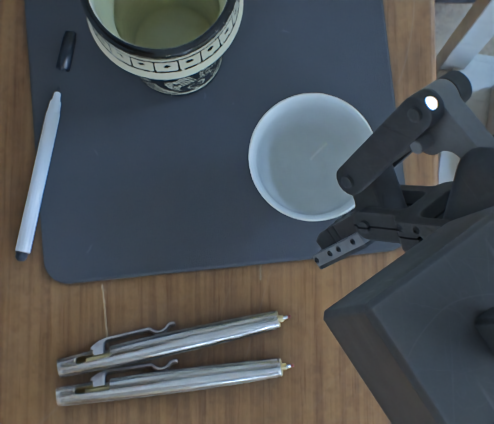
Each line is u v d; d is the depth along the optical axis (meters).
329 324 0.214
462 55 1.197
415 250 0.216
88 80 0.531
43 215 0.522
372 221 0.319
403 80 0.534
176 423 0.511
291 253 0.519
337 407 0.512
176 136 0.527
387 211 0.314
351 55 0.533
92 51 0.533
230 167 0.525
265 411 0.511
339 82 0.531
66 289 0.519
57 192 0.523
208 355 0.515
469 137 0.277
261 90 0.531
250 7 0.537
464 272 0.193
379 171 0.304
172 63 0.429
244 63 0.533
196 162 0.525
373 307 0.187
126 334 0.512
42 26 0.535
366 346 0.199
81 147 0.526
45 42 0.534
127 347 0.502
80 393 0.508
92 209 0.522
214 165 0.525
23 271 0.521
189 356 0.515
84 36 0.534
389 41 0.537
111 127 0.528
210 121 0.528
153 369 0.514
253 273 0.521
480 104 1.250
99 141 0.527
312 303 0.519
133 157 0.526
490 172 0.269
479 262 0.194
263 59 0.533
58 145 0.527
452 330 0.190
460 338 0.190
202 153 0.526
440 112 0.278
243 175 0.525
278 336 0.516
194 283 0.520
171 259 0.519
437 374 0.188
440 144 0.287
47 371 0.514
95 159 0.526
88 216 0.522
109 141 0.527
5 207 0.525
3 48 0.536
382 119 0.529
